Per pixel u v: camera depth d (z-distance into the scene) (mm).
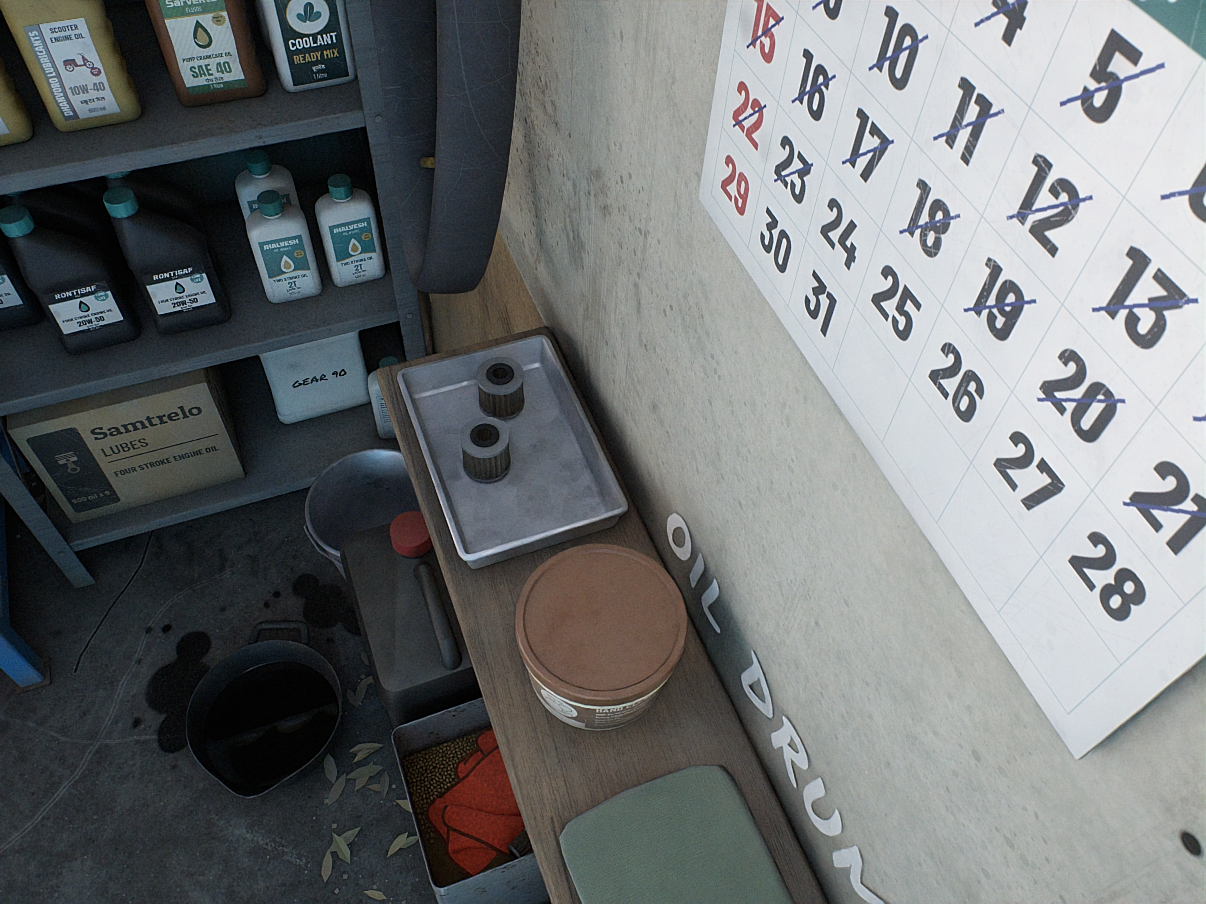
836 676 515
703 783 635
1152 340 253
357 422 1932
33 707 1700
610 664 616
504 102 613
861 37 333
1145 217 245
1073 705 323
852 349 393
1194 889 306
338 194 1499
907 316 352
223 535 1918
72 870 1549
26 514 1645
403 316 1617
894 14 314
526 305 963
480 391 803
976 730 401
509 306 1040
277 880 1553
